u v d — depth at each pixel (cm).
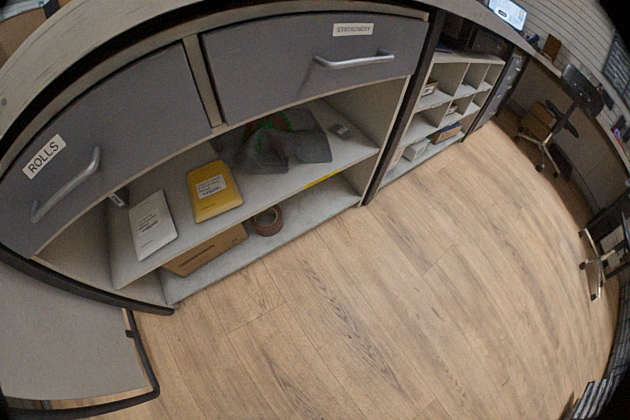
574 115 81.4
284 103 27.8
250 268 76.4
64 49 6.4
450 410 44.7
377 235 83.1
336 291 72.2
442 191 94.6
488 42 40.1
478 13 24.5
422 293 70.5
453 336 60.6
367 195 83.3
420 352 59.2
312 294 71.8
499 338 56.5
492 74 70.7
